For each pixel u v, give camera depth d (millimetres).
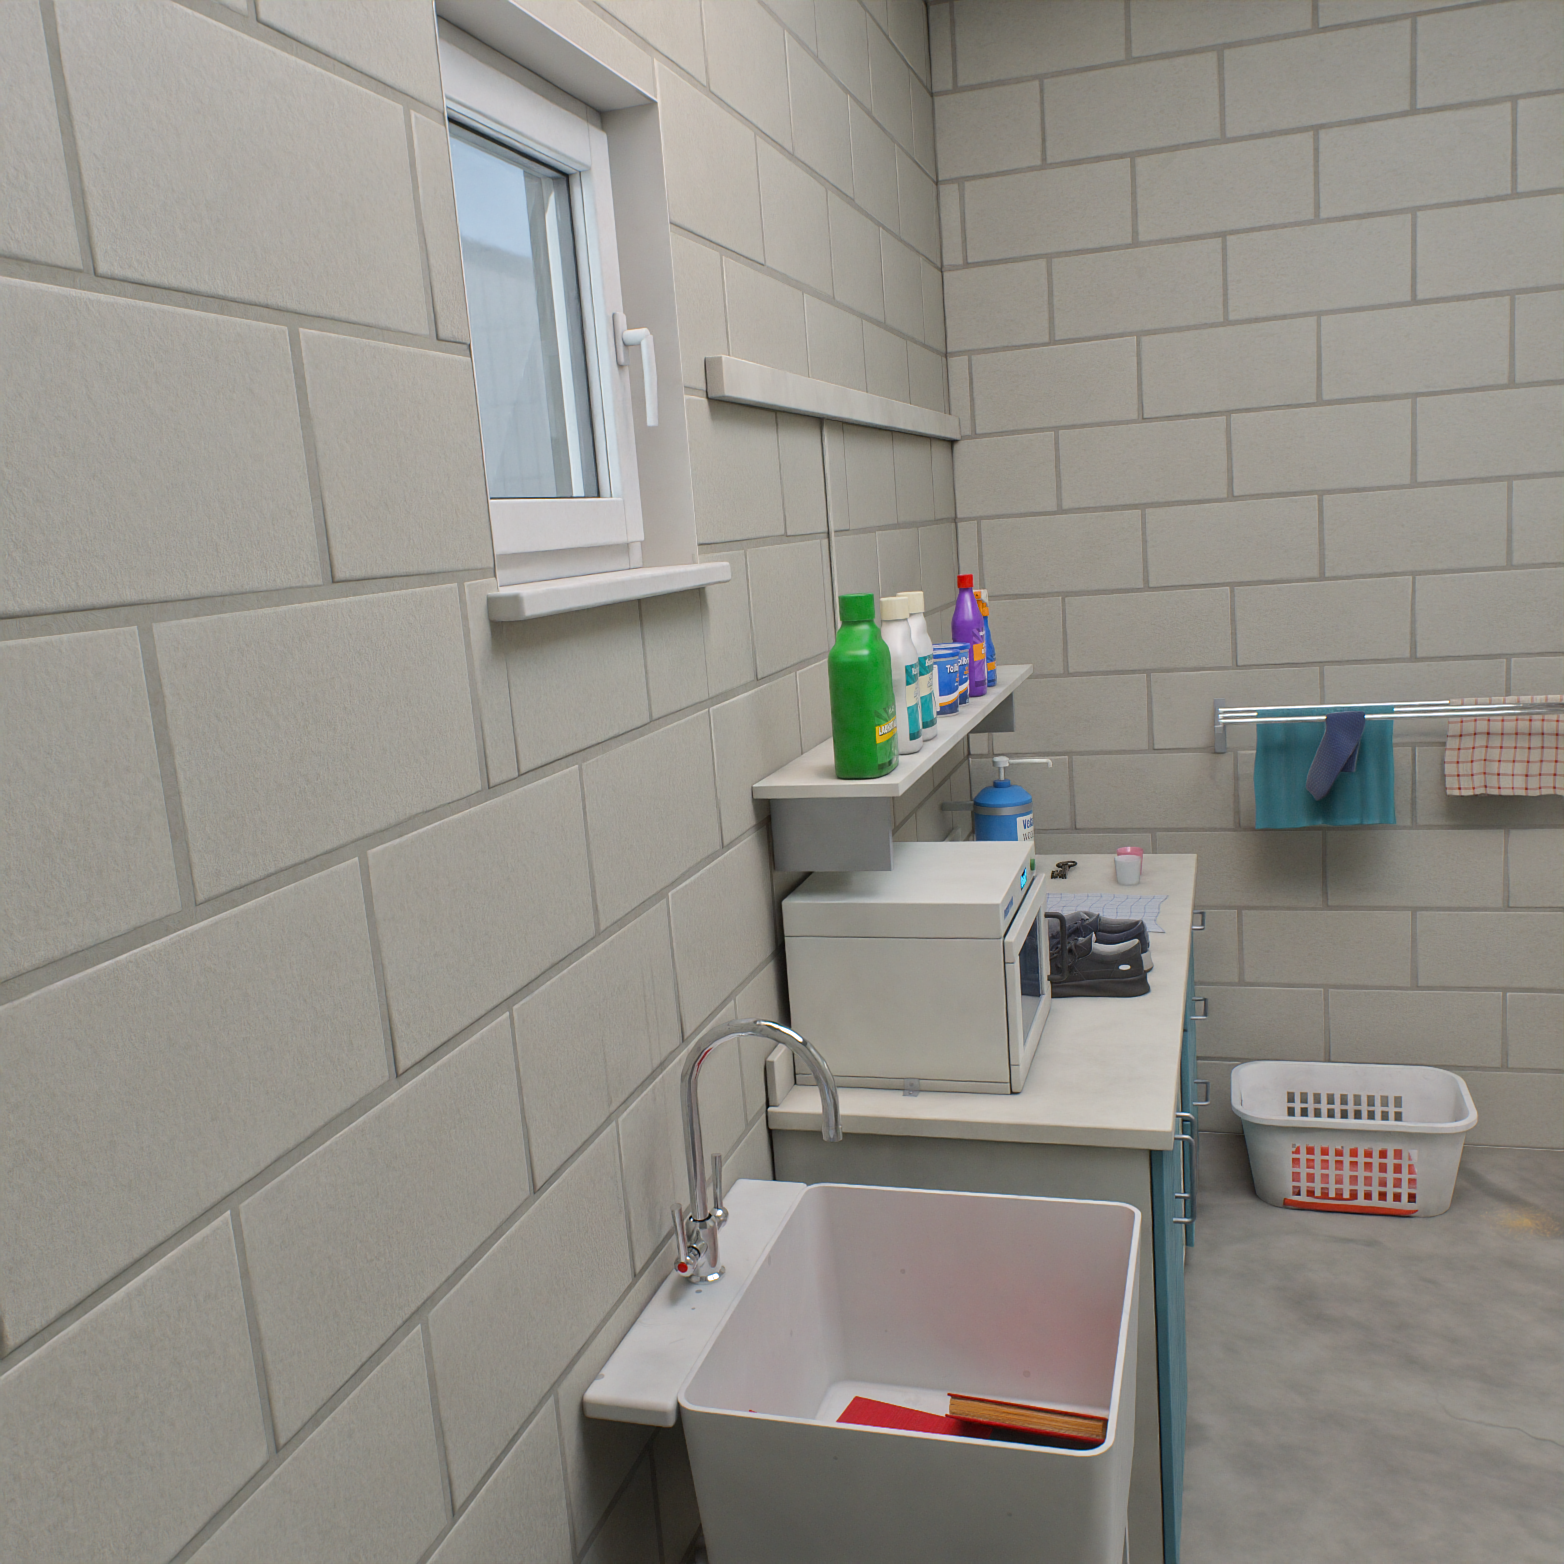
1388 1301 3230
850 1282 2131
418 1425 1334
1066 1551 1511
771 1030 1786
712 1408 1604
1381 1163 3817
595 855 1728
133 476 1012
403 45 1358
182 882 1052
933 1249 2085
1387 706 3593
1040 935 2582
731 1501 1622
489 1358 1459
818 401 2596
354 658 1263
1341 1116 4030
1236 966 4035
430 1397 1356
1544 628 3646
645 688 1883
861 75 3092
